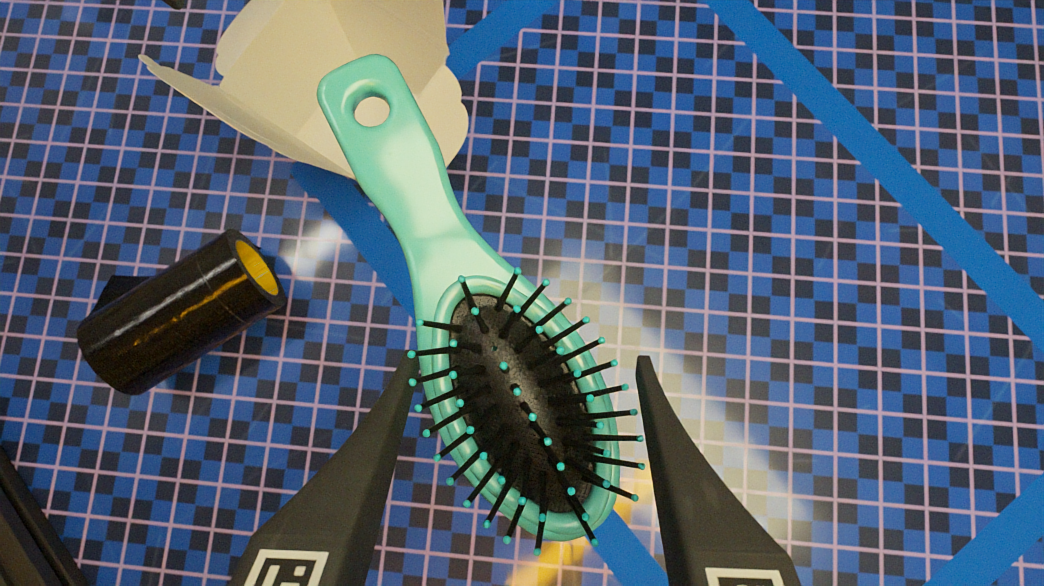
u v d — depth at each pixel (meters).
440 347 0.193
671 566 0.133
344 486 0.139
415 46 0.499
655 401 0.166
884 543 0.487
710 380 0.514
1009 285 0.518
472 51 0.574
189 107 0.575
